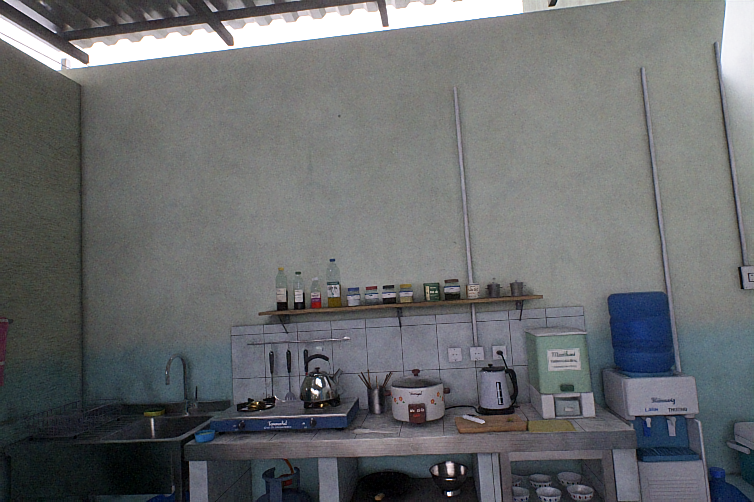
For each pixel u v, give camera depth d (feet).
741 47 8.687
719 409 8.215
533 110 9.011
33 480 7.565
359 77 9.451
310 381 7.955
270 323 9.226
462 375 8.697
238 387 9.142
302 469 8.920
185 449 7.294
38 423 8.166
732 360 8.258
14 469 7.672
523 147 8.972
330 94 9.488
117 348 9.531
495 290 8.324
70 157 9.661
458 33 9.302
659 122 8.735
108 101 10.021
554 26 9.103
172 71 9.916
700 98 8.691
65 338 9.184
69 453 7.516
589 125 8.871
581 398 7.410
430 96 9.257
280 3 8.977
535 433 6.757
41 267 8.744
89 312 9.664
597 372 8.487
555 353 7.498
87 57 10.087
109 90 10.041
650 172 8.678
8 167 8.208
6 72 8.308
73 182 9.692
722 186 8.519
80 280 9.685
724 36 8.737
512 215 8.888
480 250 8.898
